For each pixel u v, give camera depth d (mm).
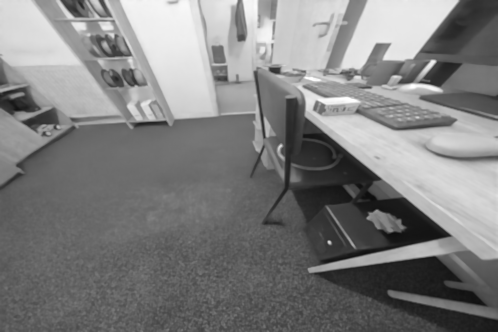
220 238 788
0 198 1019
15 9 1153
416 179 209
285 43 1893
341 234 499
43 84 1482
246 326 543
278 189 1039
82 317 568
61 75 1442
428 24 625
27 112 1465
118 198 1002
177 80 1671
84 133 1742
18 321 563
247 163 1265
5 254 745
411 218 520
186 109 1951
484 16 380
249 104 2436
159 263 703
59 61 1425
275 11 5449
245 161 1287
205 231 818
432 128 325
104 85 1479
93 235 811
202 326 545
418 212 537
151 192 1038
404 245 556
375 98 428
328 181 554
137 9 1225
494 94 499
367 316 558
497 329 528
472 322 541
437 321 545
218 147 1464
